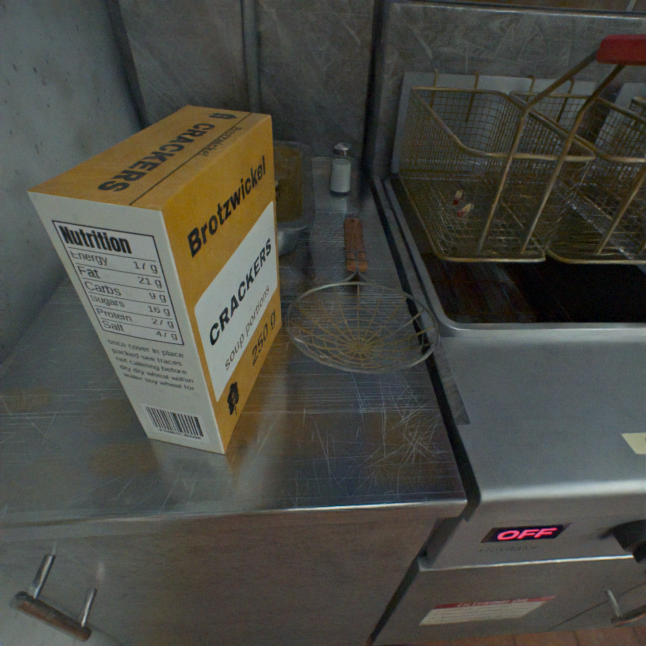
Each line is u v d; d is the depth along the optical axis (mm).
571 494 326
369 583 517
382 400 386
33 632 510
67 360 399
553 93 669
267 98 766
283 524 317
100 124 682
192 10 669
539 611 724
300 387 392
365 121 877
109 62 718
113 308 234
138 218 189
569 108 706
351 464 335
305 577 478
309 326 457
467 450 348
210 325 263
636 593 673
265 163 312
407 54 655
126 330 245
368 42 716
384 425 365
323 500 311
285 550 409
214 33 692
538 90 683
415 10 616
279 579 476
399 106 686
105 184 199
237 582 473
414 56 658
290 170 731
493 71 681
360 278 531
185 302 223
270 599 535
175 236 201
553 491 325
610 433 371
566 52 669
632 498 335
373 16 691
